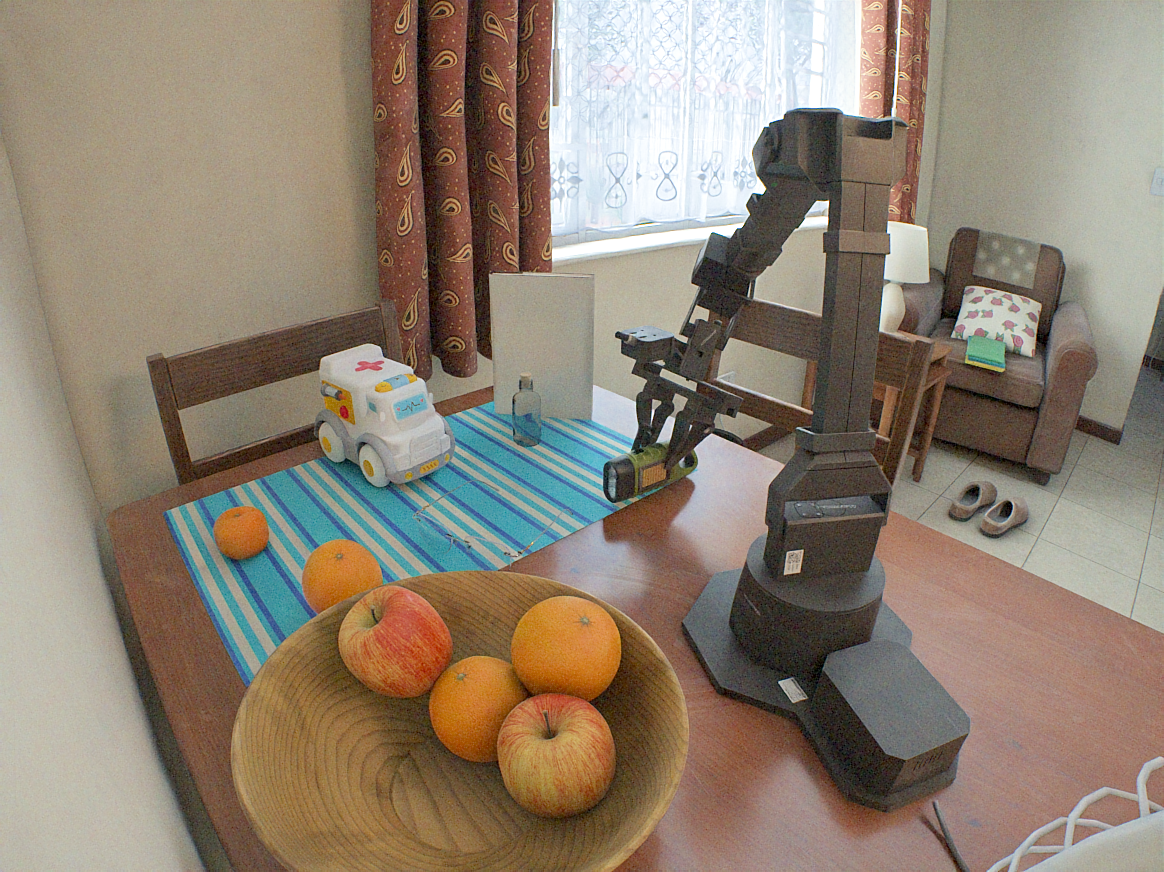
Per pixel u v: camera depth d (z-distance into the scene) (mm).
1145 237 2335
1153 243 2317
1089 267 2578
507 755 378
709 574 678
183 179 968
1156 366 3798
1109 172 2367
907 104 2159
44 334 789
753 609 544
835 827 408
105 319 954
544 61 1151
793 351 1107
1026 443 2307
